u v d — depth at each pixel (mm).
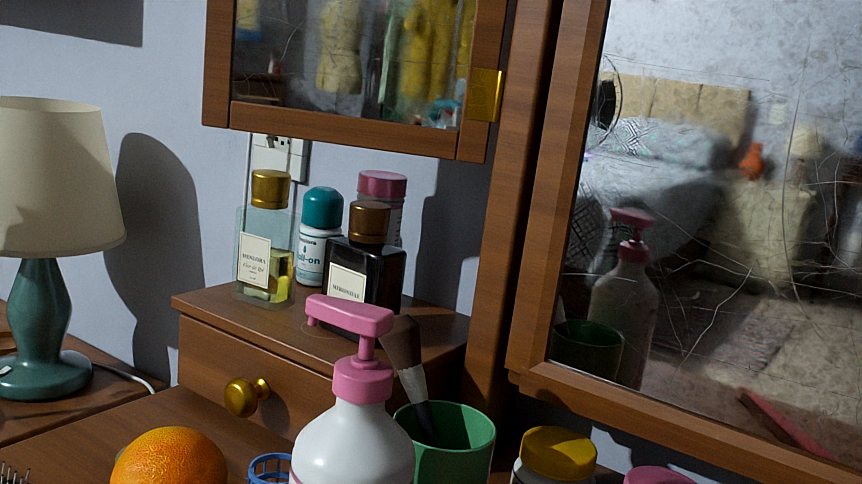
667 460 650
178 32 913
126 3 958
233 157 892
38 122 825
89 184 871
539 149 592
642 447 661
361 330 391
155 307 1020
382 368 405
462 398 644
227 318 641
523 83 569
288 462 609
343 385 395
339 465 389
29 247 832
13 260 1208
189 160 936
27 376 924
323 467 390
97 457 582
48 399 924
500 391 647
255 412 638
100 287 1085
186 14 900
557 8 558
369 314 393
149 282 1019
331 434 399
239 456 608
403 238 771
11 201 823
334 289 629
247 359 633
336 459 391
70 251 855
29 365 938
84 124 864
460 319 712
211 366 661
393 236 699
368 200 630
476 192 716
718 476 628
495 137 696
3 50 1133
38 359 941
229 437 634
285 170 835
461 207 727
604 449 682
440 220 743
